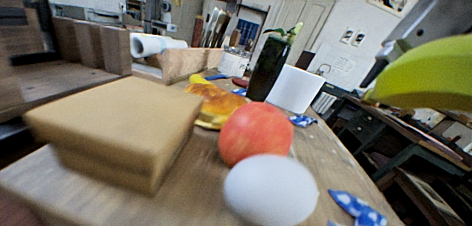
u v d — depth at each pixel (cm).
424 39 11.8
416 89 10.8
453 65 8.1
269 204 10.8
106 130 10.8
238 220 14.9
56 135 11.2
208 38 114.1
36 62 30.3
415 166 151.9
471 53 7.1
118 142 10.2
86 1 218.5
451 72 8.4
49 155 15.6
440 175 127.7
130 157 10.8
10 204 22.2
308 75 40.8
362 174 28.7
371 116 160.5
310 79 41.4
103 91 15.4
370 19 244.5
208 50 69.3
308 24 282.7
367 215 17.1
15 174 13.2
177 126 13.3
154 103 15.7
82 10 167.2
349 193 22.7
